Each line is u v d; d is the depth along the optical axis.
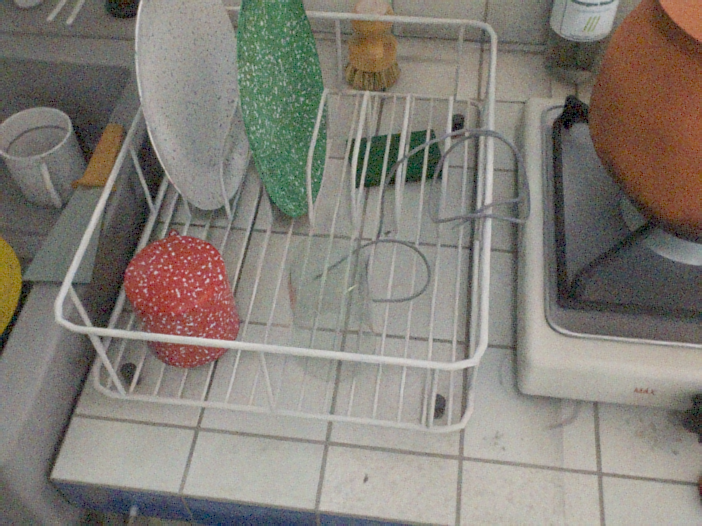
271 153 0.705
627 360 0.601
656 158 0.542
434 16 0.931
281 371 0.658
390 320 0.713
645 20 0.547
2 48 0.875
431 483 0.620
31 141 0.915
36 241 0.874
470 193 0.805
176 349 0.640
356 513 0.608
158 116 0.671
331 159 0.840
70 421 0.663
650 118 0.533
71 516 0.694
